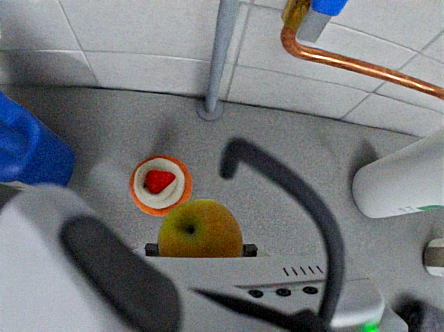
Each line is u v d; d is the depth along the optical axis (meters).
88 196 0.348
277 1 0.227
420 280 0.378
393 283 0.371
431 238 0.400
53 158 0.287
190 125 0.394
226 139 0.395
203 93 0.409
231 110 0.408
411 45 0.248
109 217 0.345
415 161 0.268
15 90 0.370
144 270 0.059
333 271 0.068
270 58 0.313
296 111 0.438
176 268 0.151
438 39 0.227
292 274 0.146
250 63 0.327
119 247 0.058
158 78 0.375
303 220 0.379
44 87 0.379
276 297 0.127
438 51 0.244
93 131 0.372
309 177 0.397
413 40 0.240
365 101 0.378
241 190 0.379
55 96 0.377
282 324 0.066
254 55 0.311
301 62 0.313
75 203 0.058
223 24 0.223
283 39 0.237
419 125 0.423
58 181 0.315
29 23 0.254
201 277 0.142
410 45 0.248
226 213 0.208
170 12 0.251
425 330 0.307
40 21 0.253
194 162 0.380
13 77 0.369
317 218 0.066
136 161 0.369
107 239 0.056
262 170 0.064
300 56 0.256
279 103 0.419
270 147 0.401
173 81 0.381
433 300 0.371
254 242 0.362
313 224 0.379
